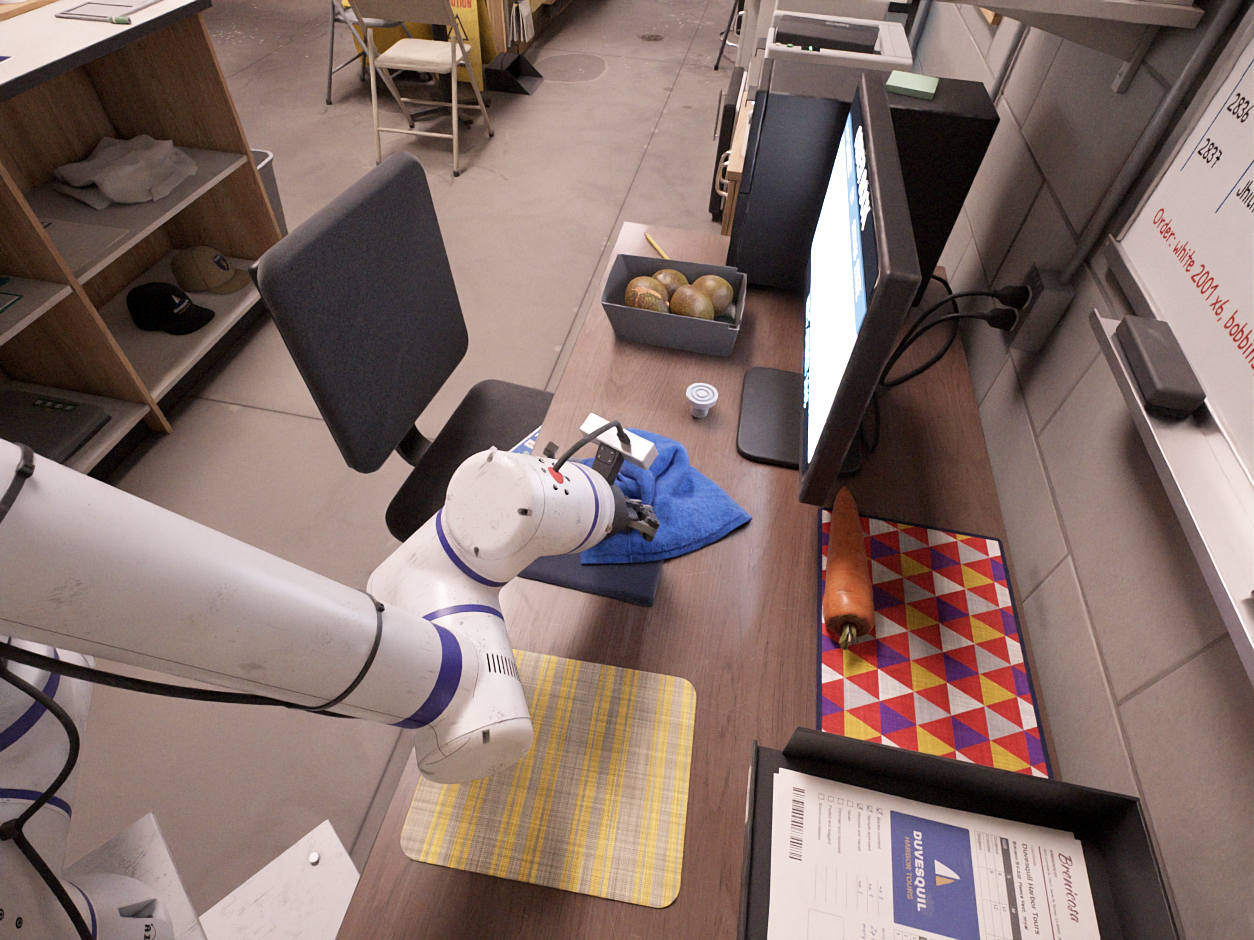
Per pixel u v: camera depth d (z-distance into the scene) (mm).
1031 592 904
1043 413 955
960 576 886
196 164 2073
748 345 1204
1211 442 603
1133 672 681
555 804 682
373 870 638
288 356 2275
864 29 1806
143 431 1987
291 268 933
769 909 567
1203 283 659
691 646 807
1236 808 534
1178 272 699
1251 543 531
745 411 1070
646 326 1164
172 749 1409
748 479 990
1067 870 594
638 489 907
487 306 2508
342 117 3623
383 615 488
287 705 478
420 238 1200
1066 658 797
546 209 3021
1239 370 595
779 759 652
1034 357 1011
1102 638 739
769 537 920
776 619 836
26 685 554
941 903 574
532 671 776
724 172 2825
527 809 678
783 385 1116
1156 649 655
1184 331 675
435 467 1353
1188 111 715
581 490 659
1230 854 532
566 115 3750
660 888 636
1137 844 565
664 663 791
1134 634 690
